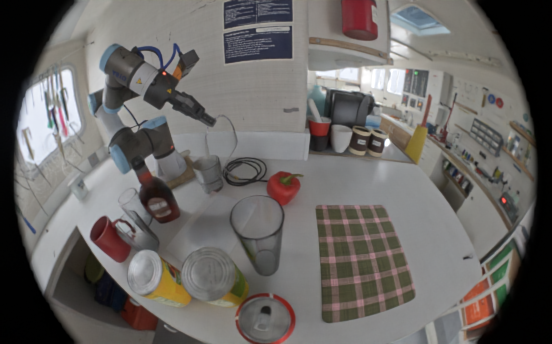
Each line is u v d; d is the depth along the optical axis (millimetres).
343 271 218
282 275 224
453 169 724
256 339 80
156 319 473
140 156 220
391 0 318
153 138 332
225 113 476
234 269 150
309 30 319
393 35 864
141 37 267
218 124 503
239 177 461
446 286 103
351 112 554
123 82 138
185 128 524
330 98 573
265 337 82
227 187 422
